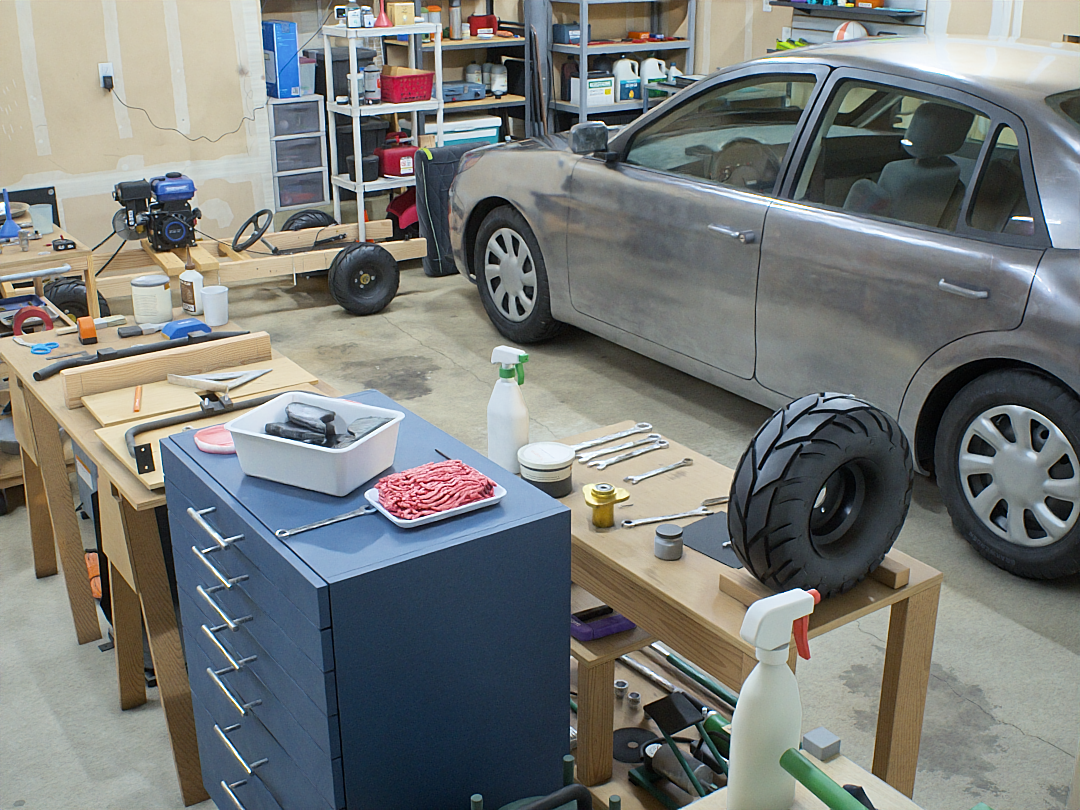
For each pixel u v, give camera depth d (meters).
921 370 3.848
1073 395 3.490
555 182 5.267
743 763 1.455
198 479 2.236
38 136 6.196
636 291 4.944
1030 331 3.513
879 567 2.210
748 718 1.437
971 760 2.945
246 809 2.316
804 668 3.316
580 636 2.502
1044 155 3.545
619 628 2.532
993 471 3.751
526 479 2.538
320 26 7.332
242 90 6.725
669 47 8.309
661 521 2.443
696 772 2.460
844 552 2.132
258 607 2.108
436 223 6.764
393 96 6.708
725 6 8.146
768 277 4.317
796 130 4.265
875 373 4.012
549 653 2.176
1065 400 3.489
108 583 3.383
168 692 2.752
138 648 3.064
